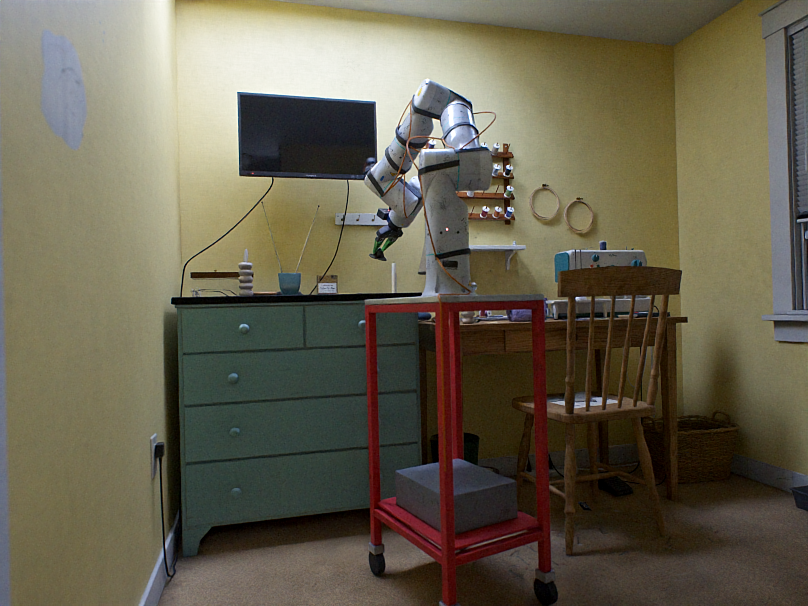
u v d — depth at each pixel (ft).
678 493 7.515
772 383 7.700
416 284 8.170
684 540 6.047
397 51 8.137
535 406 4.857
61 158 2.972
